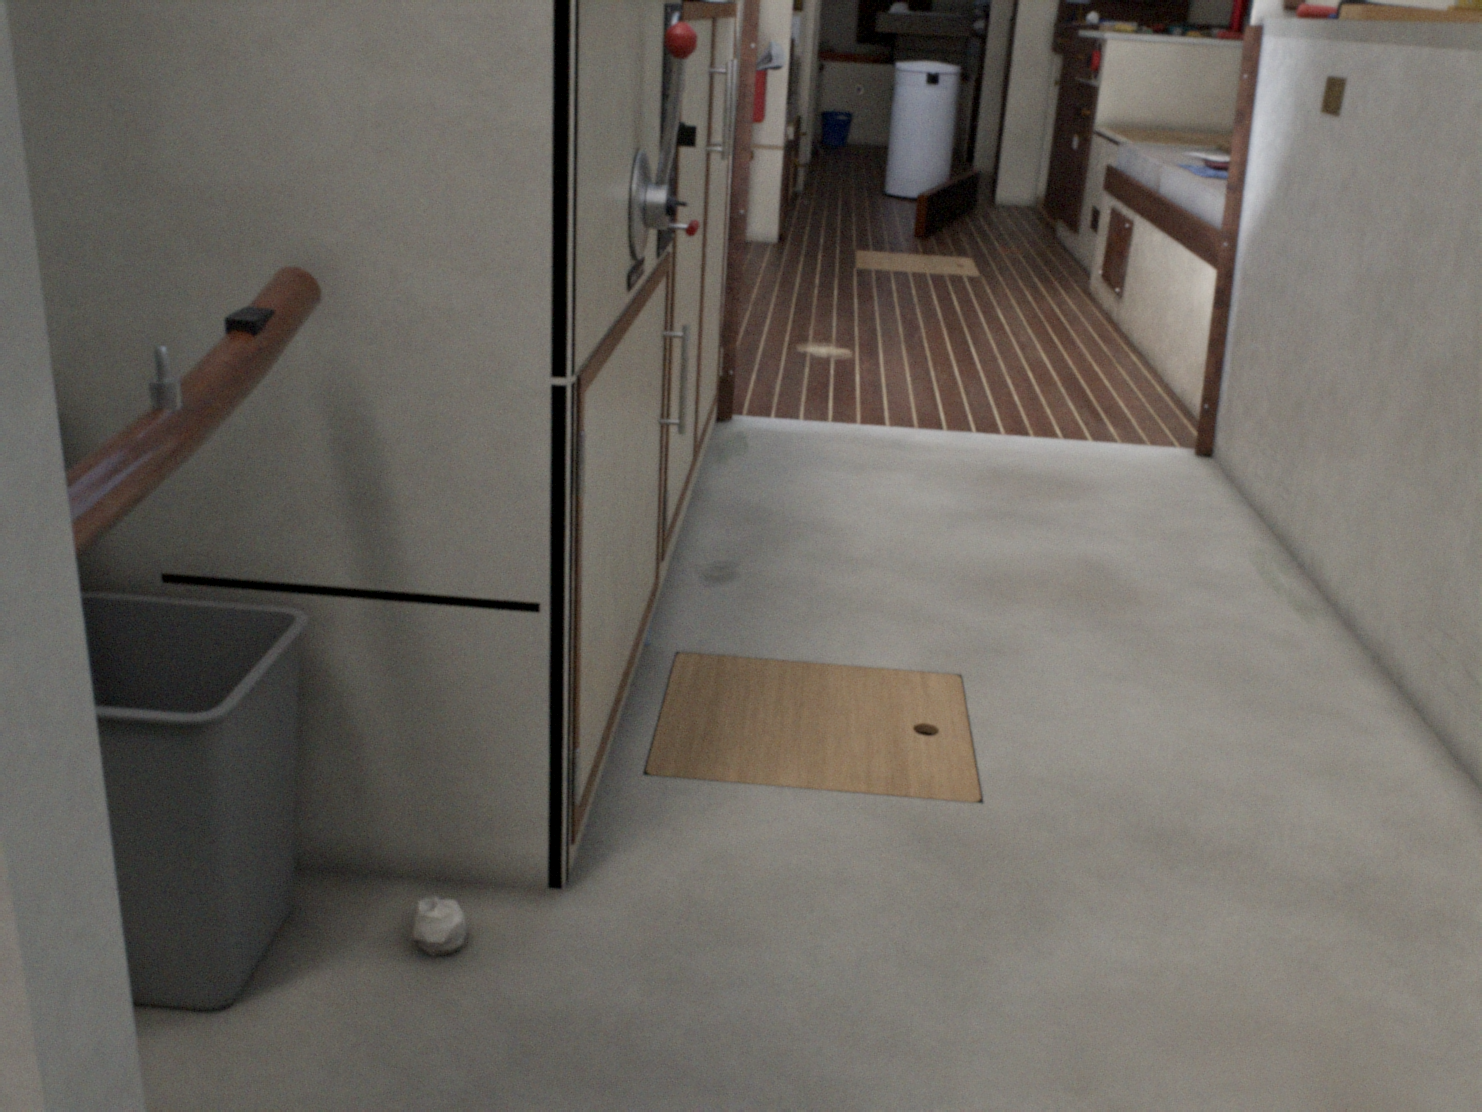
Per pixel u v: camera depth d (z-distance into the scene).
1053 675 1.910
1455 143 1.883
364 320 1.193
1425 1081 1.206
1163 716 1.815
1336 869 1.505
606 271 1.349
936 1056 1.200
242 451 1.243
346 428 1.229
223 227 1.173
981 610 2.105
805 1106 1.137
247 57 1.122
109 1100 0.371
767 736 1.706
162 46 1.123
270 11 1.108
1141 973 1.321
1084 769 1.675
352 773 1.356
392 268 1.175
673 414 2.081
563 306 1.177
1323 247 2.357
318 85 1.126
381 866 1.392
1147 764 1.695
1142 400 3.336
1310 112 2.474
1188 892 1.449
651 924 1.348
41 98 1.144
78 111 1.146
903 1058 1.196
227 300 1.195
